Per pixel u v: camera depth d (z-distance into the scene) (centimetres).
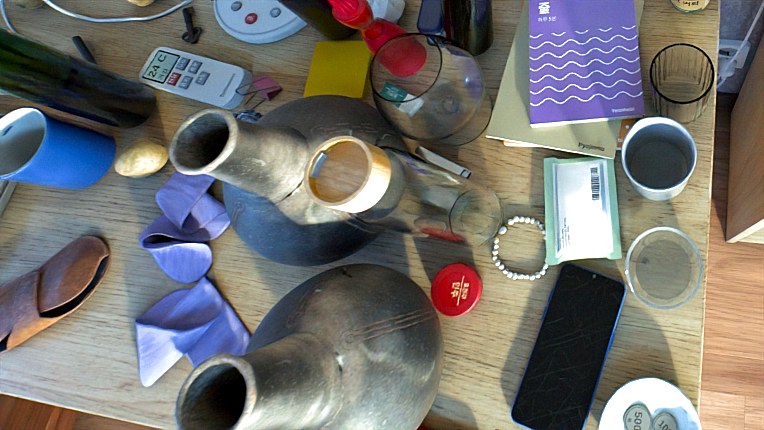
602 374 55.0
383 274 51.7
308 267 61.0
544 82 65.4
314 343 43.1
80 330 59.4
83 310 60.3
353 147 42.9
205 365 35.8
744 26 98.2
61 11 76.0
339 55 71.1
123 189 66.1
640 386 53.4
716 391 114.0
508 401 54.4
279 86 70.6
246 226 50.1
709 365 116.1
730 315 120.0
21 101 72.2
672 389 52.7
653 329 56.5
